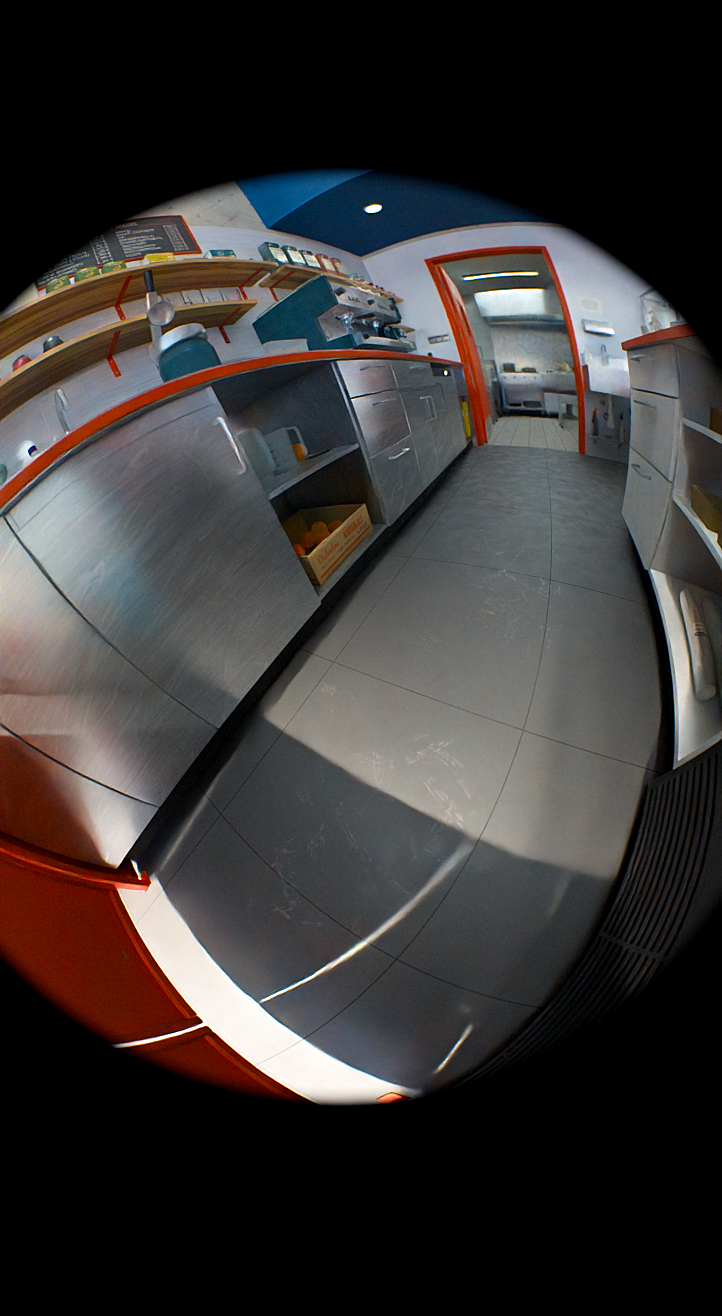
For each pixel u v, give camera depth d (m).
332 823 0.549
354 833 0.518
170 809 0.651
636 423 0.387
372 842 0.492
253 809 0.624
